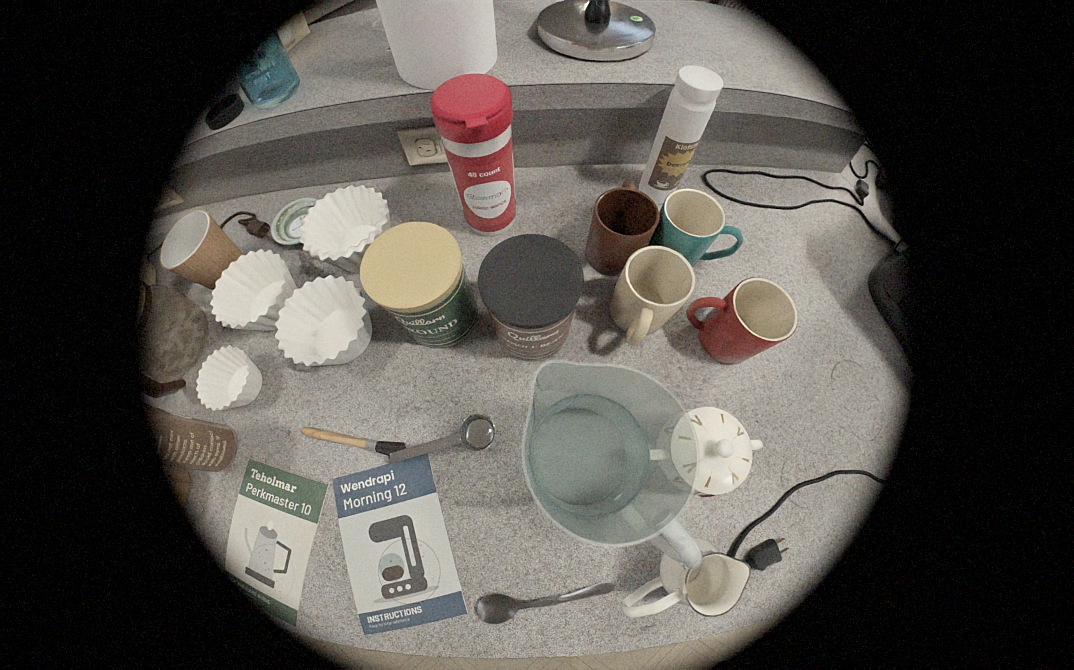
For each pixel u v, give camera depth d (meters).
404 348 0.456
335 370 0.446
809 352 0.439
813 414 0.407
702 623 0.323
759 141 0.522
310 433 0.402
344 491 0.386
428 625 0.332
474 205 0.457
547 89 0.422
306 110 0.418
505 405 0.424
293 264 0.514
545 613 0.336
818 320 0.457
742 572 0.278
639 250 0.393
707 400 0.420
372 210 0.486
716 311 0.404
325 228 0.480
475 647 0.323
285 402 0.430
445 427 0.416
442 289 0.336
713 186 0.554
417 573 0.352
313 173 0.553
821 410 0.408
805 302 0.468
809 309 0.464
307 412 0.425
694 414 0.338
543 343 0.380
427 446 0.385
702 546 0.308
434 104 0.340
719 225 0.418
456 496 0.385
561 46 0.427
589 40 0.415
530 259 0.347
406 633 0.328
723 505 0.372
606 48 0.411
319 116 0.430
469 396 0.429
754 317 0.430
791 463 0.385
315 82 0.441
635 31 0.426
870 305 0.464
